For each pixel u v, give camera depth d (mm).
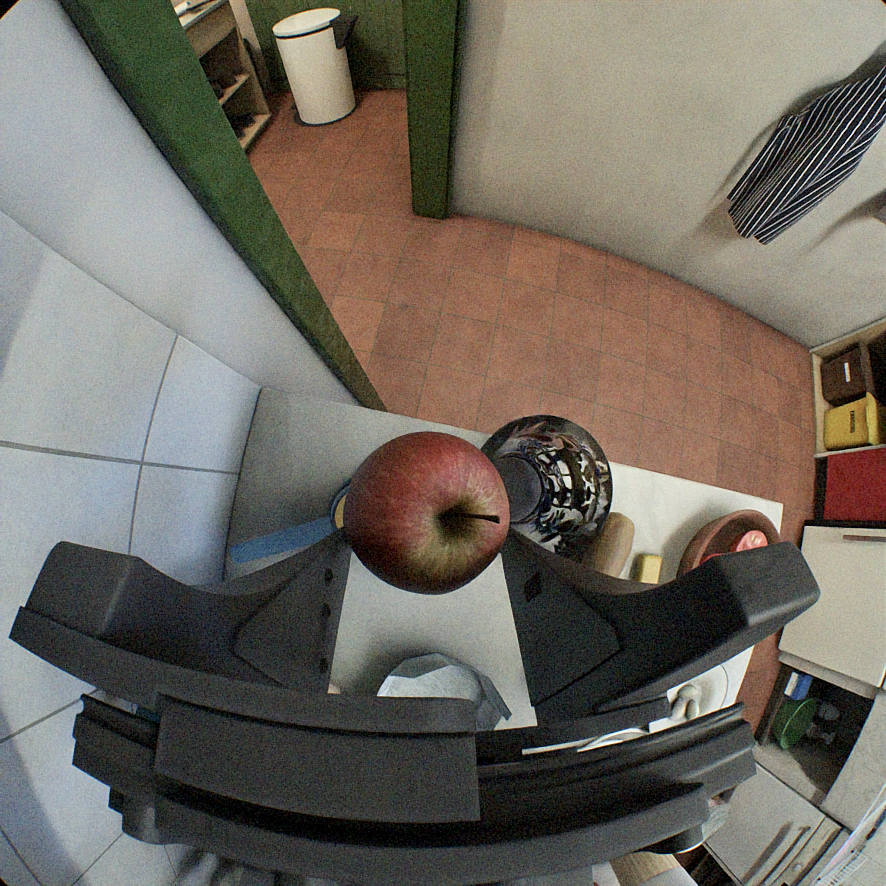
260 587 71
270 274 269
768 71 337
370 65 1239
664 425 1249
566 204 1127
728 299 1311
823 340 1222
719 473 1240
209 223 189
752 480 1245
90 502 137
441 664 262
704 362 1290
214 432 258
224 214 185
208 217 185
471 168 1056
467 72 669
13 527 85
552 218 1222
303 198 1298
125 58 54
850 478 1012
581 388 1248
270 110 1373
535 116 783
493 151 959
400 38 1062
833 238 694
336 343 483
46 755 68
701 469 1238
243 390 290
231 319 255
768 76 351
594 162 898
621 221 1124
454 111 788
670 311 1308
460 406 1222
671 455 1238
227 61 881
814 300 1025
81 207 90
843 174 411
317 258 1265
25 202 58
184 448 222
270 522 305
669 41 405
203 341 227
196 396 225
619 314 1291
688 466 1237
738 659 306
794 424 1290
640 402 1254
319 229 1281
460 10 451
